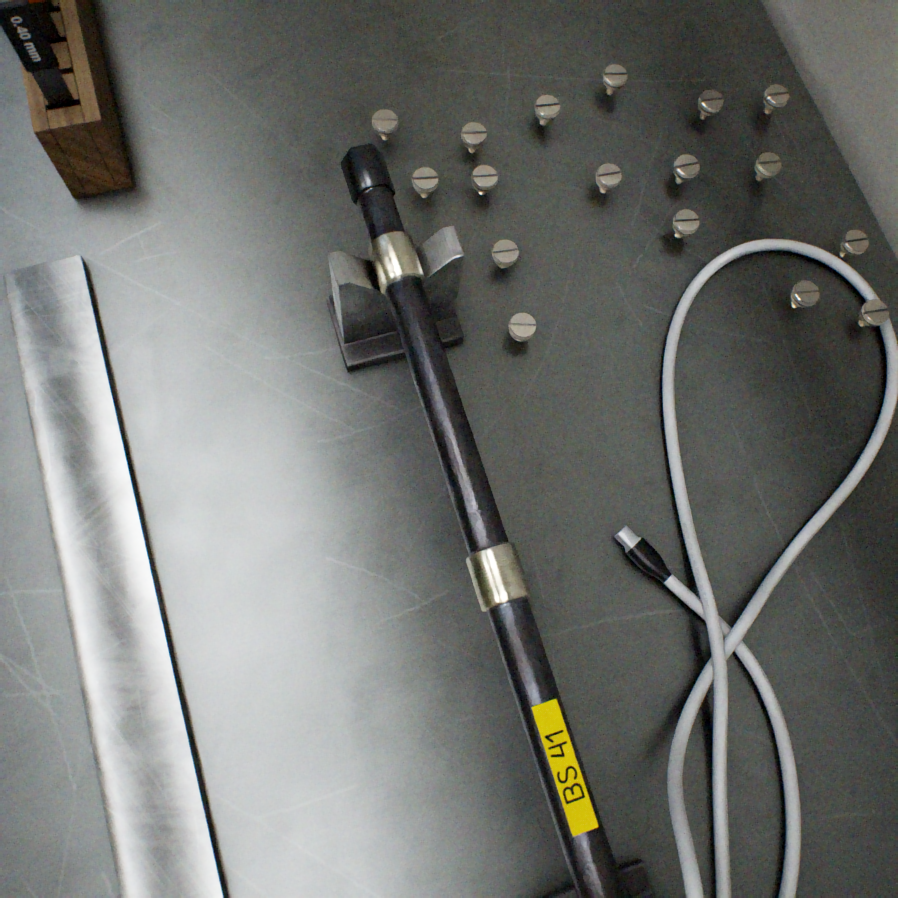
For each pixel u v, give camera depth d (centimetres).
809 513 43.1
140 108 47.1
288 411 42.1
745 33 53.5
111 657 36.7
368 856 35.8
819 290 47.6
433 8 51.6
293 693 37.7
